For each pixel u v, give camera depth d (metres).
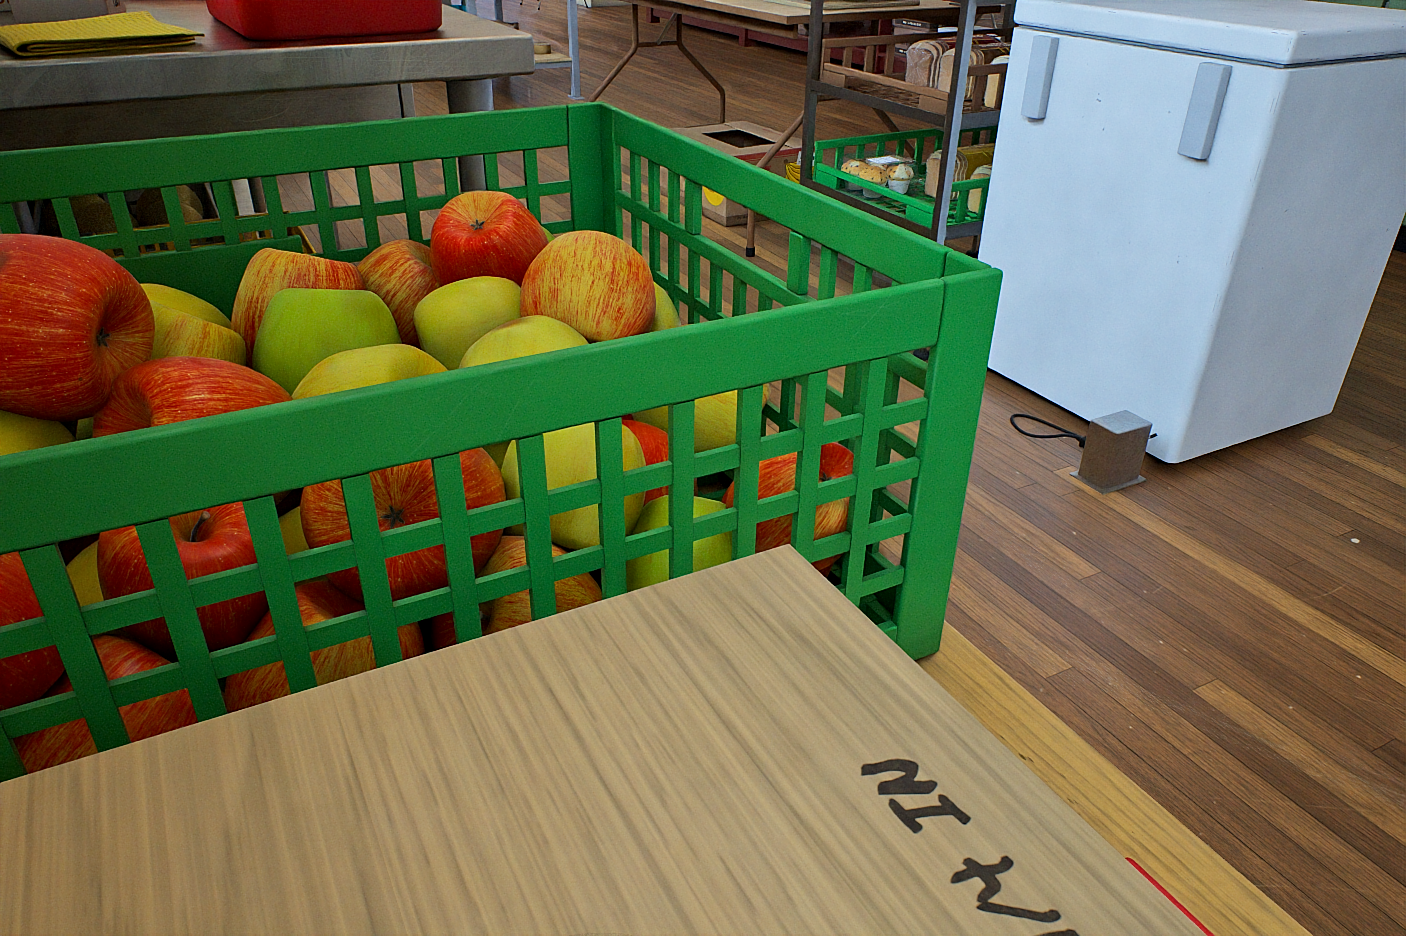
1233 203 1.781
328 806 0.224
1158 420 2.029
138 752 0.237
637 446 0.436
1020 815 0.224
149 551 0.273
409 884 0.207
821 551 0.402
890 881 0.208
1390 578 1.753
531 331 0.471
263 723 0.246
